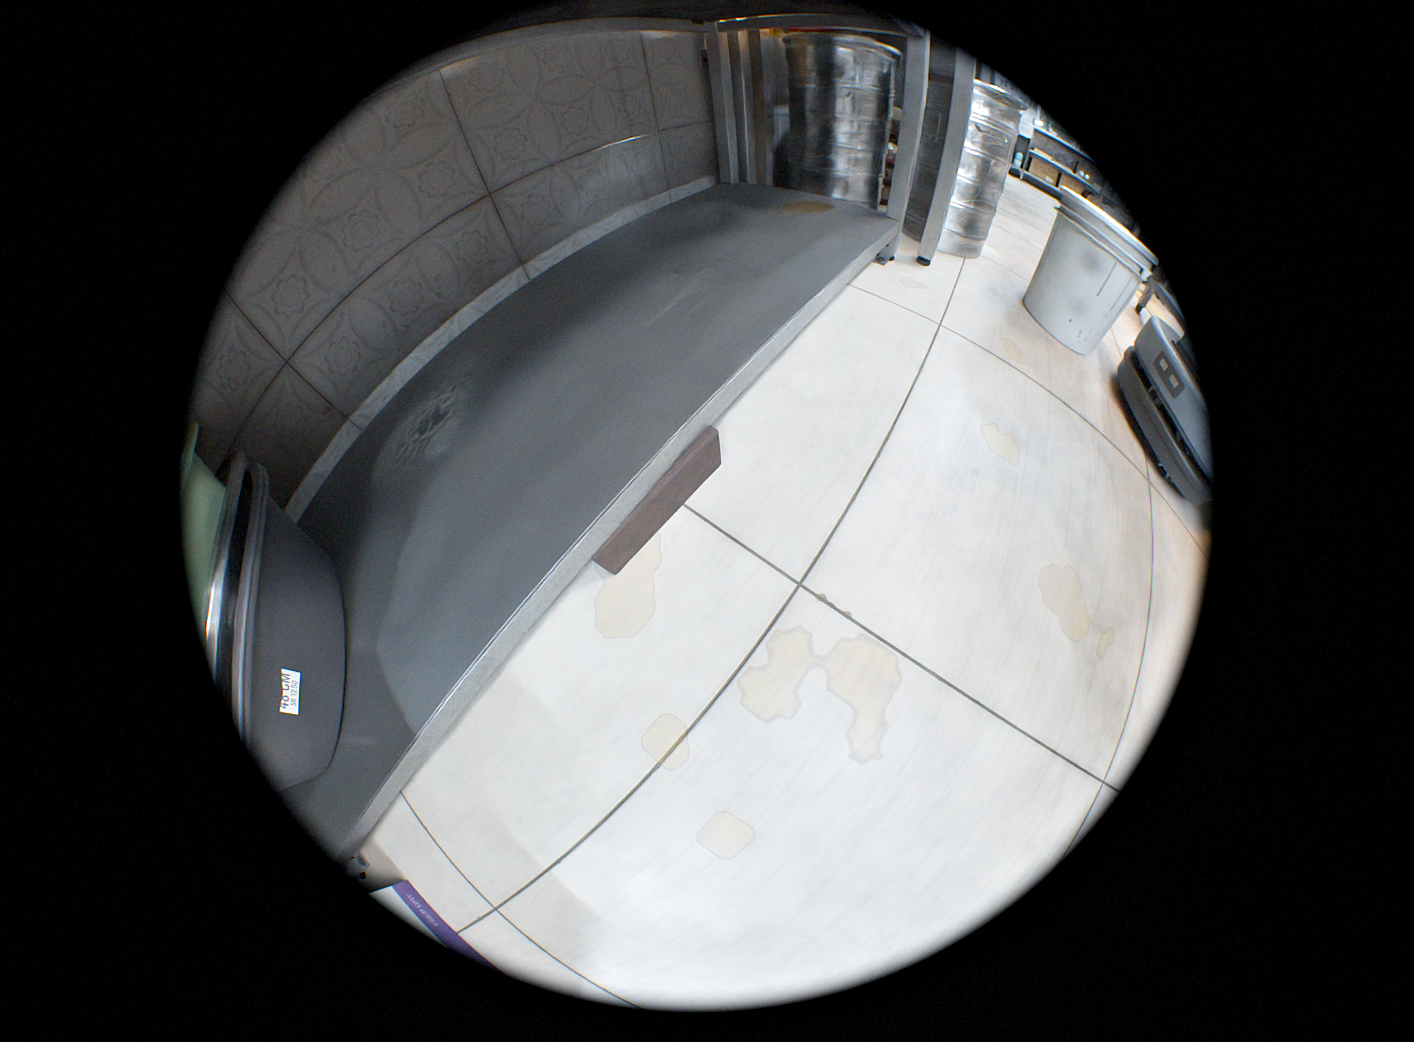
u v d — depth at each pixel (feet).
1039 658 0.859
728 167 2.244
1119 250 0.730
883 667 0.987
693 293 1.453
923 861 0.602
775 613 1.127
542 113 1.136
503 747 0.972
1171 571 0.744
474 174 1.158
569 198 1.705
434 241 1.253
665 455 1.074
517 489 1.051
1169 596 0.694
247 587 0.400
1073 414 1.327
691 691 1.037
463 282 1.550
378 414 1.436
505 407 1.248
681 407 1.122
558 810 0.855
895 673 0.970
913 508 1.232
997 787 0.671
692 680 1.054
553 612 1.210
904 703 0.916
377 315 1.230
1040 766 0.646
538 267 1.887
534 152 1.308
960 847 0.588
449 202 1.169
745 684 1.029
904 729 0.874
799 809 0.804
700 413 1.108
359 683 0.768
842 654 1.031
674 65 1.325
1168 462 0.878
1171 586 0.709
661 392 1.166
